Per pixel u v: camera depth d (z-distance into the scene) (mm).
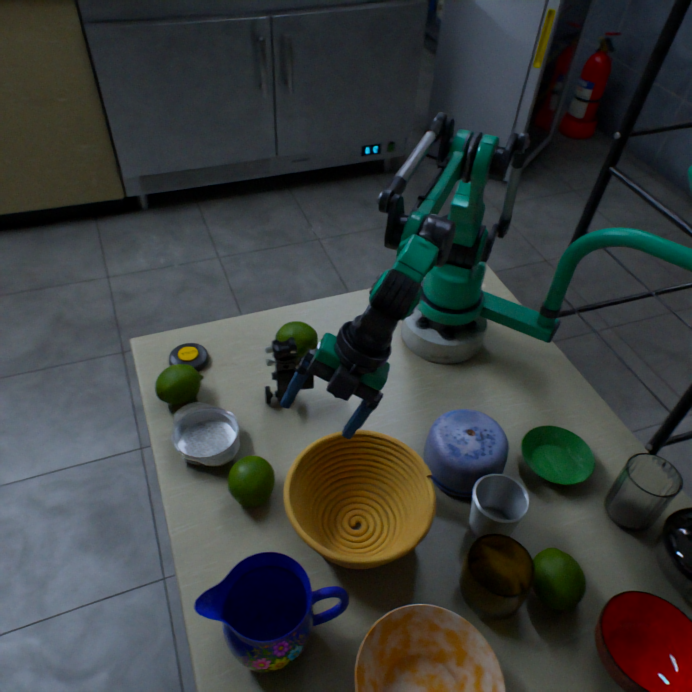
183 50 2223
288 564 725
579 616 809
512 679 755
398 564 843
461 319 1048
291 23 2286
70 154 2366
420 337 1080
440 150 808
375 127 2685
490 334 1157
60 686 1413
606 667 731
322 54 2398
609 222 2734
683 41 2778
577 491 933
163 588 1559
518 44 2549
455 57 2718
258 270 2421
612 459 976
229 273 2401
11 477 1759
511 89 2663
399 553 759
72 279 2339
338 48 2404
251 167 2665
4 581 1564
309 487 864
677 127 1543
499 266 2496
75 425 1885
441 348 1074
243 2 2235
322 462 875
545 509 910
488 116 2784
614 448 990
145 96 2282
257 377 1062
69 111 2266
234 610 760
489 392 1059
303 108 2515
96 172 2443
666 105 2911
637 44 2993
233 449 923
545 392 1064
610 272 2494
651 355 2183
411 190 2859
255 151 2567
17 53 2103
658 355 2184
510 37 2551
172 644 1473
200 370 1065
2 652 1458
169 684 1418
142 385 1040
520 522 894
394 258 2507
